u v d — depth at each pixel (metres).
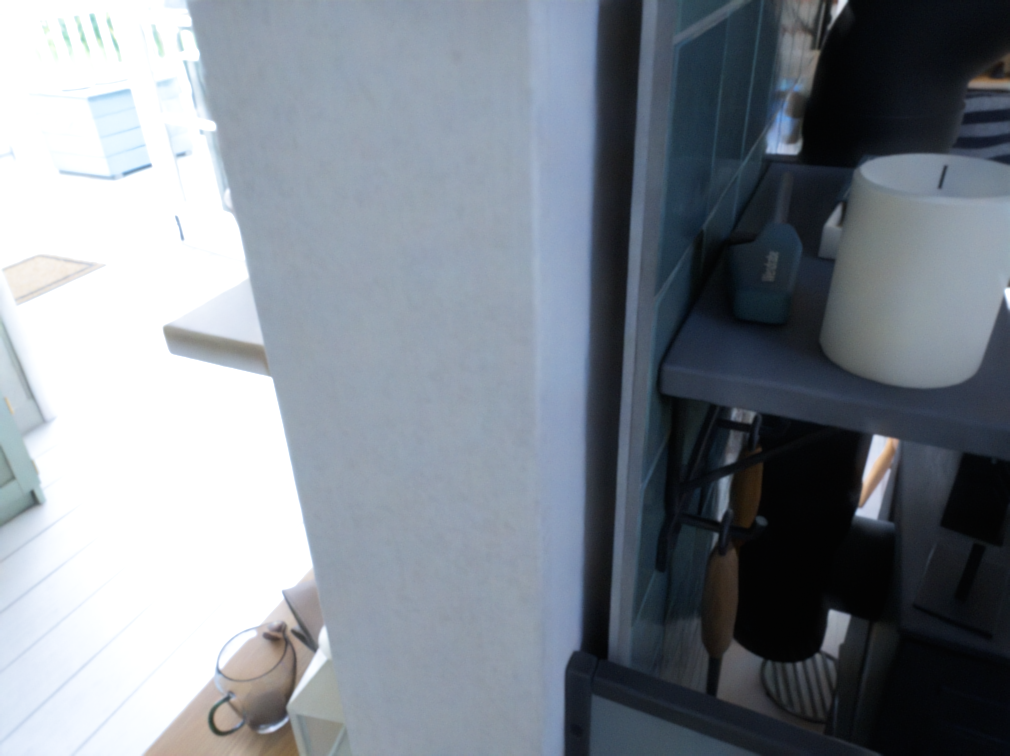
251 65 0.271
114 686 1.658
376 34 0.246
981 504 0.673
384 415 0.329
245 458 2.336
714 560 0.509
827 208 0.546
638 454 0.388
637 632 0.471
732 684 1.561
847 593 0.913
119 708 1.614
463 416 0.310
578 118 0.306
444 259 0.277
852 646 1.139
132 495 2.204
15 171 5.060
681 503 0.502
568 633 0.453
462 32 0.234
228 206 0.499
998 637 0.698
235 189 0.302
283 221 0.299
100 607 1.849
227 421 2.513
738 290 0.395
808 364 0.364
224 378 2.751
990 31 0.611
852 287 0.342
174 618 1.810
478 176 0.255
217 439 2.427
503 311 0.277
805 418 0.352
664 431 0.427
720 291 0.436
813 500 0.870
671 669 0.694
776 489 0.887
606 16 0.314
